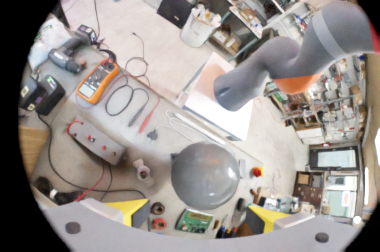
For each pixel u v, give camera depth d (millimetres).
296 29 1401
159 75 1288
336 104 2052
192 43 1569
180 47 1523
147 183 340
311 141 3134
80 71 277
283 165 2429
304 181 2555
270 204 659
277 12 1328
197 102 540
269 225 52
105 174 301
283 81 348
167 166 432
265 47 352
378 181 723
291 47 284
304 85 296
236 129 638
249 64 432
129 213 51
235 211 552
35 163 138
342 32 103
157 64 1296
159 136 441
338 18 96
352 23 77
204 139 545
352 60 1113
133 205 62
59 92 220
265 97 2460
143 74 1179
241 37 2057
